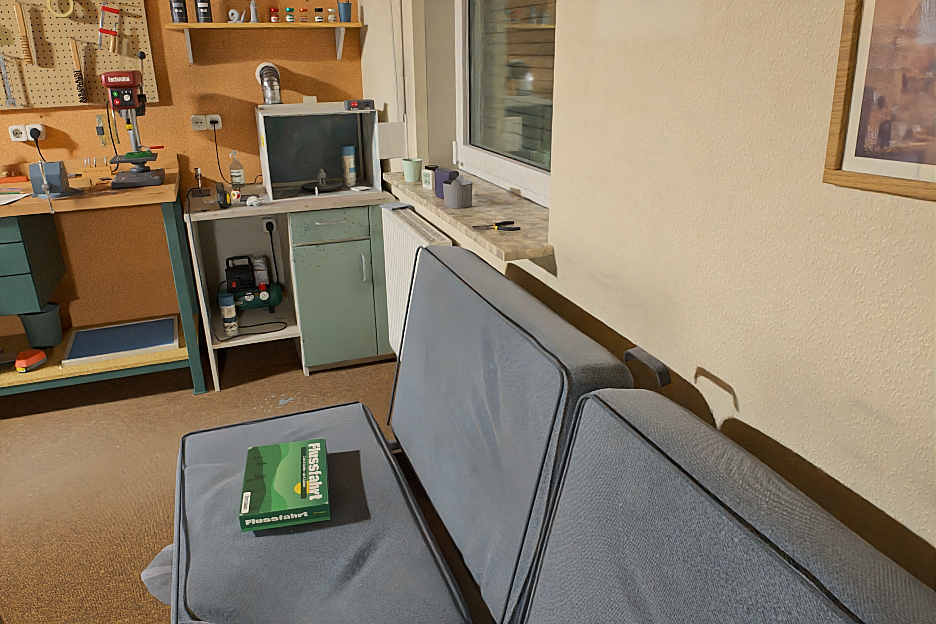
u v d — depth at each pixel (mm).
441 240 2181
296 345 3243
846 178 785
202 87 2962
